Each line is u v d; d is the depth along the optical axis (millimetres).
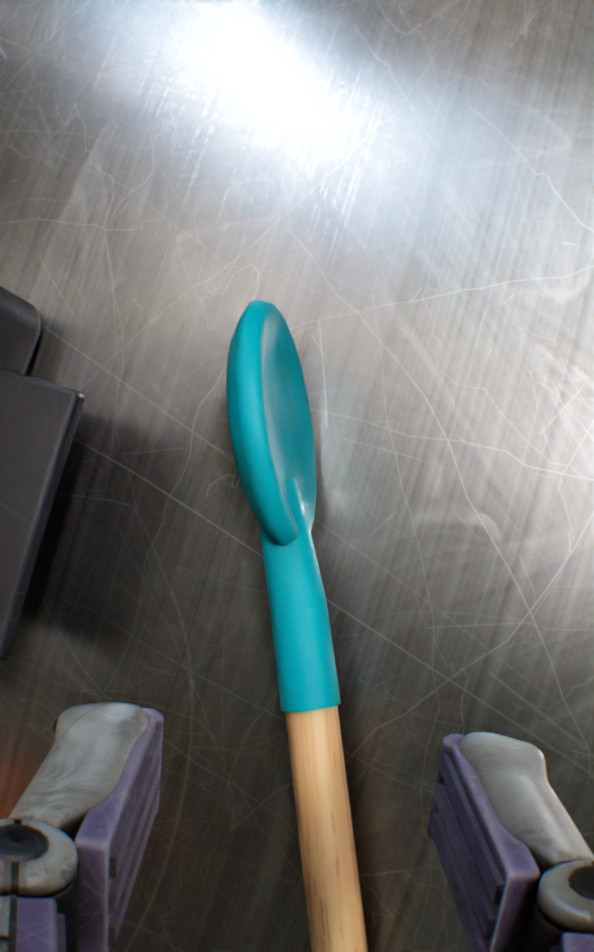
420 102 256
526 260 241
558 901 82
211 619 252
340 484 247
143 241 275
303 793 216
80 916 89
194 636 253
